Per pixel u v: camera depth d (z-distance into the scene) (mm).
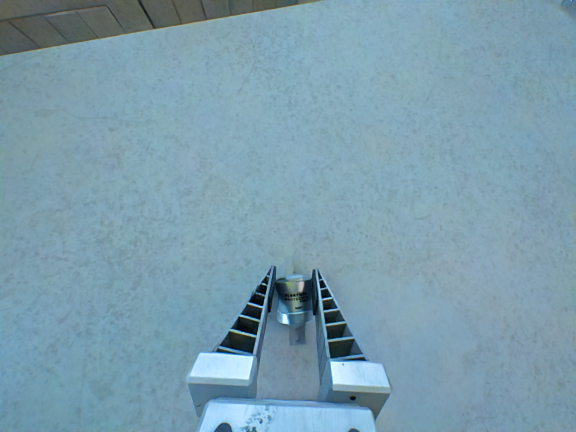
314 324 164
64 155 168
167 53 193
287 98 198
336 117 199
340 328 114
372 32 222
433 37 229
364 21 223
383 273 177
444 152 204
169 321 155
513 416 167
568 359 180
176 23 382
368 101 206
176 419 145
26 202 159
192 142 181
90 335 148
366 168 193
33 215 158
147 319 154
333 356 108
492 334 177
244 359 86
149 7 349
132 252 161
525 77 232
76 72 181
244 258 168
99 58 186
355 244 179
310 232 177
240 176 180
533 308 185
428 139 205
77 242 158
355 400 83
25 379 140
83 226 160
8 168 162
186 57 195
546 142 219
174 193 172
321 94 202
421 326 173
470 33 236
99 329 149
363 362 89
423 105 212
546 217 203
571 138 223
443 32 232
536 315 184
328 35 215
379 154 197
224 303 161
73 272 154
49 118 172
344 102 203
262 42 206
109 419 141
